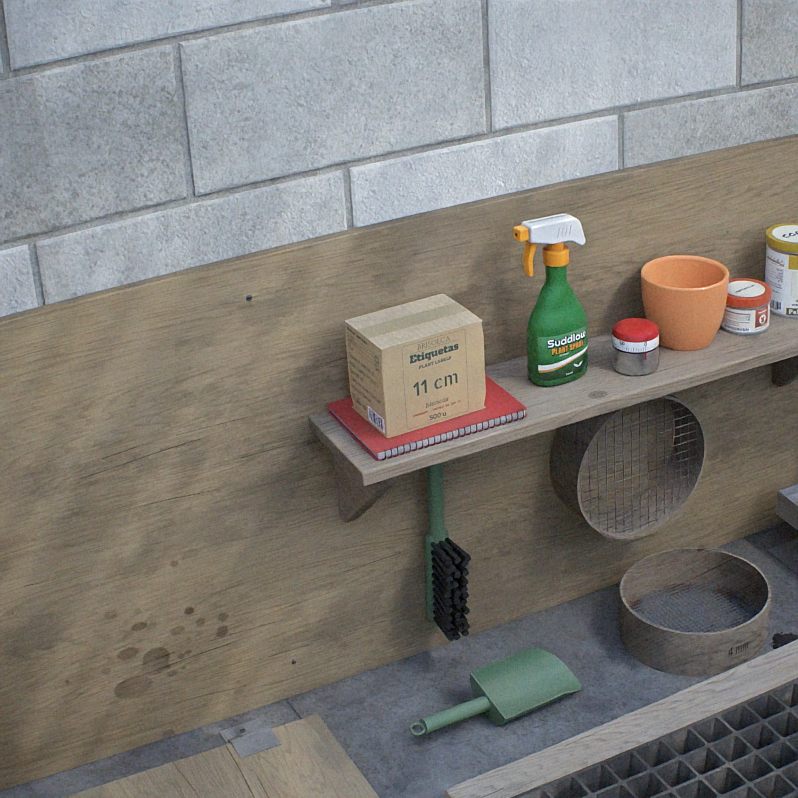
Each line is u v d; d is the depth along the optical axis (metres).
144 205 1.751
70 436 1.804
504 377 2.026
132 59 1.664
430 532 2.099
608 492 2.263
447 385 1.881
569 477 2.133
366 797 1.923
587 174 2.032
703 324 2.042
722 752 1.944
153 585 1.951
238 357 1.872
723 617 2.241
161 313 1.795
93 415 1.808
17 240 1.695
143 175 1.733
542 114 1.959
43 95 1.631
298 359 1.914
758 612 2.260
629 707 2.092
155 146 1.725
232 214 1.810
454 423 1.898
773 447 2.394
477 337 1.875
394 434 1.872
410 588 2.159
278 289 1.858
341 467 1.985
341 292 1.903
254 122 1.772
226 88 1.735
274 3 1.717
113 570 1.912
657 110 2.042
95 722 1.996
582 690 2.130
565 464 2.139
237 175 1.791
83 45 1.628
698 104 2.070
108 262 1.758
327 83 1.795
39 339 1.731
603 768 1.910
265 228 1.839
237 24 1.712
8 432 1.761
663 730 2.018
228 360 1.867
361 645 2.161
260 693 2.111
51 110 1.643
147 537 1.917
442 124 1.894
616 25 1.952
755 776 1.919
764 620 2.159
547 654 2.156
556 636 2.243
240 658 2.068
